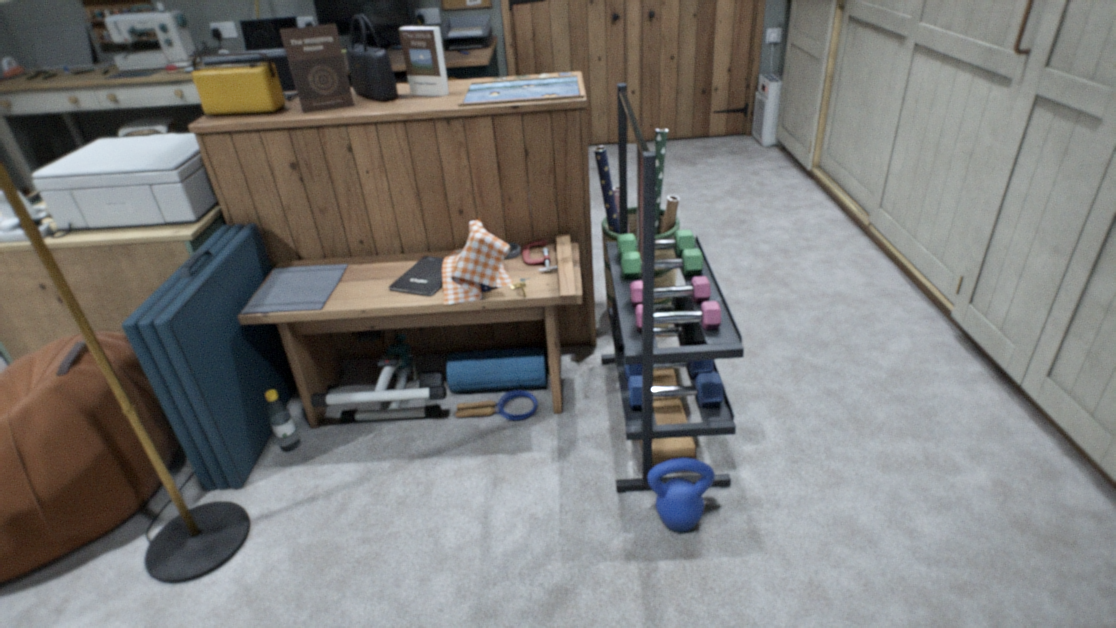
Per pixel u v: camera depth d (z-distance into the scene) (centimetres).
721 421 172.4
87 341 142.3
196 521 182.2
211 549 173.7
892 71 275.6
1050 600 148.8
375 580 164.2
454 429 209.9
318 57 195.0
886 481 180.5
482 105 195.4
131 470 178.2
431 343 243.2
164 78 358.2
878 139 291.0
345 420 213.8
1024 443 189.3
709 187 368.1
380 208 213.4
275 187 209.2
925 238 252.5
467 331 239.3
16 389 192.3
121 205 204.8
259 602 161.2
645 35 407.0
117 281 210.5
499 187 210.0
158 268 208.2
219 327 186.1
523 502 182.3
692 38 408.3
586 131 200.7
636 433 171.3
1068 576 153.5
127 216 206.8
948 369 219.4
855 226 314.3
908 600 150.7
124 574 171.2
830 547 163.7
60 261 206.5
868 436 195.4
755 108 426.5
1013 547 160.8
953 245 234.5
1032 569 155.5
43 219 219.8
